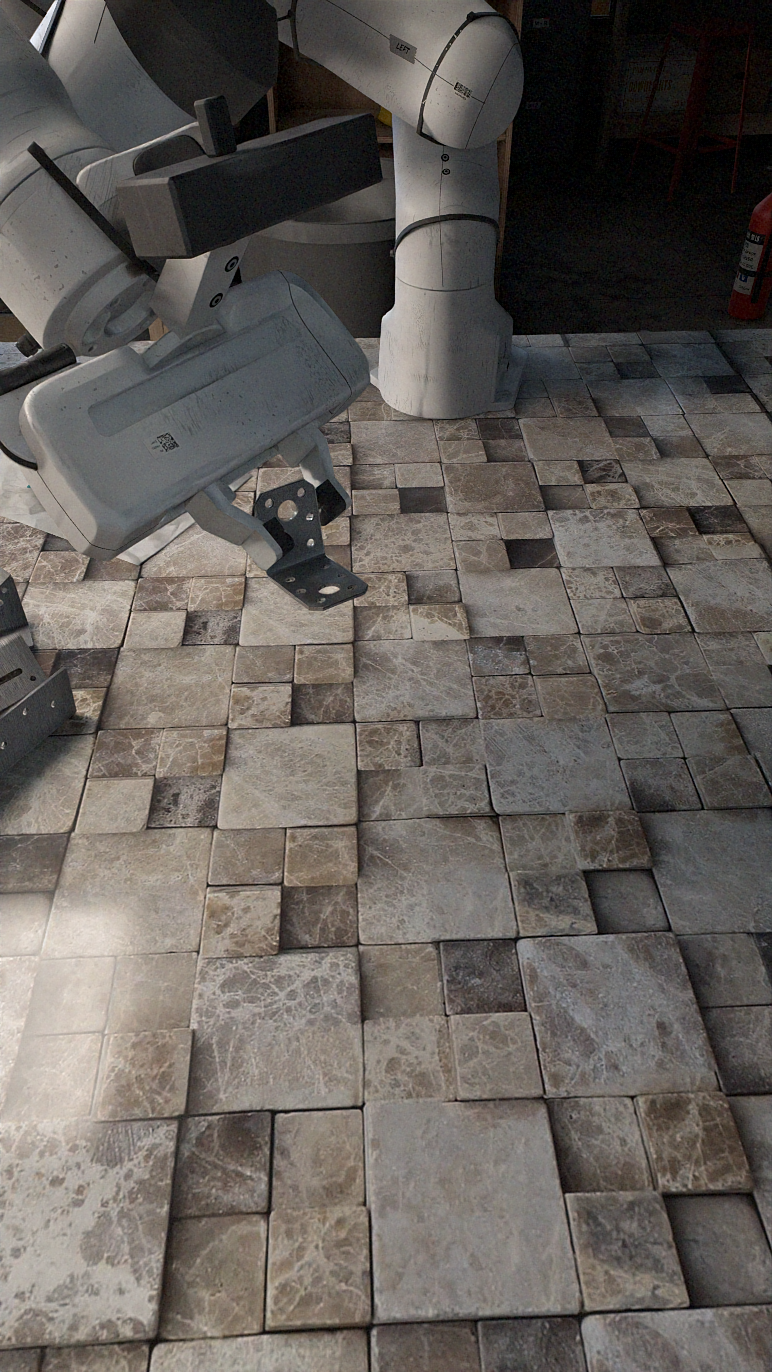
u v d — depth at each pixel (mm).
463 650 789
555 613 826
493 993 559
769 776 686
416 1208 474
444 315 1025
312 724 724
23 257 422
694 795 672
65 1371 427
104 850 636
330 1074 523
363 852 635
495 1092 516
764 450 1037
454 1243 463
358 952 579
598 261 3889
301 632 807
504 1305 444
